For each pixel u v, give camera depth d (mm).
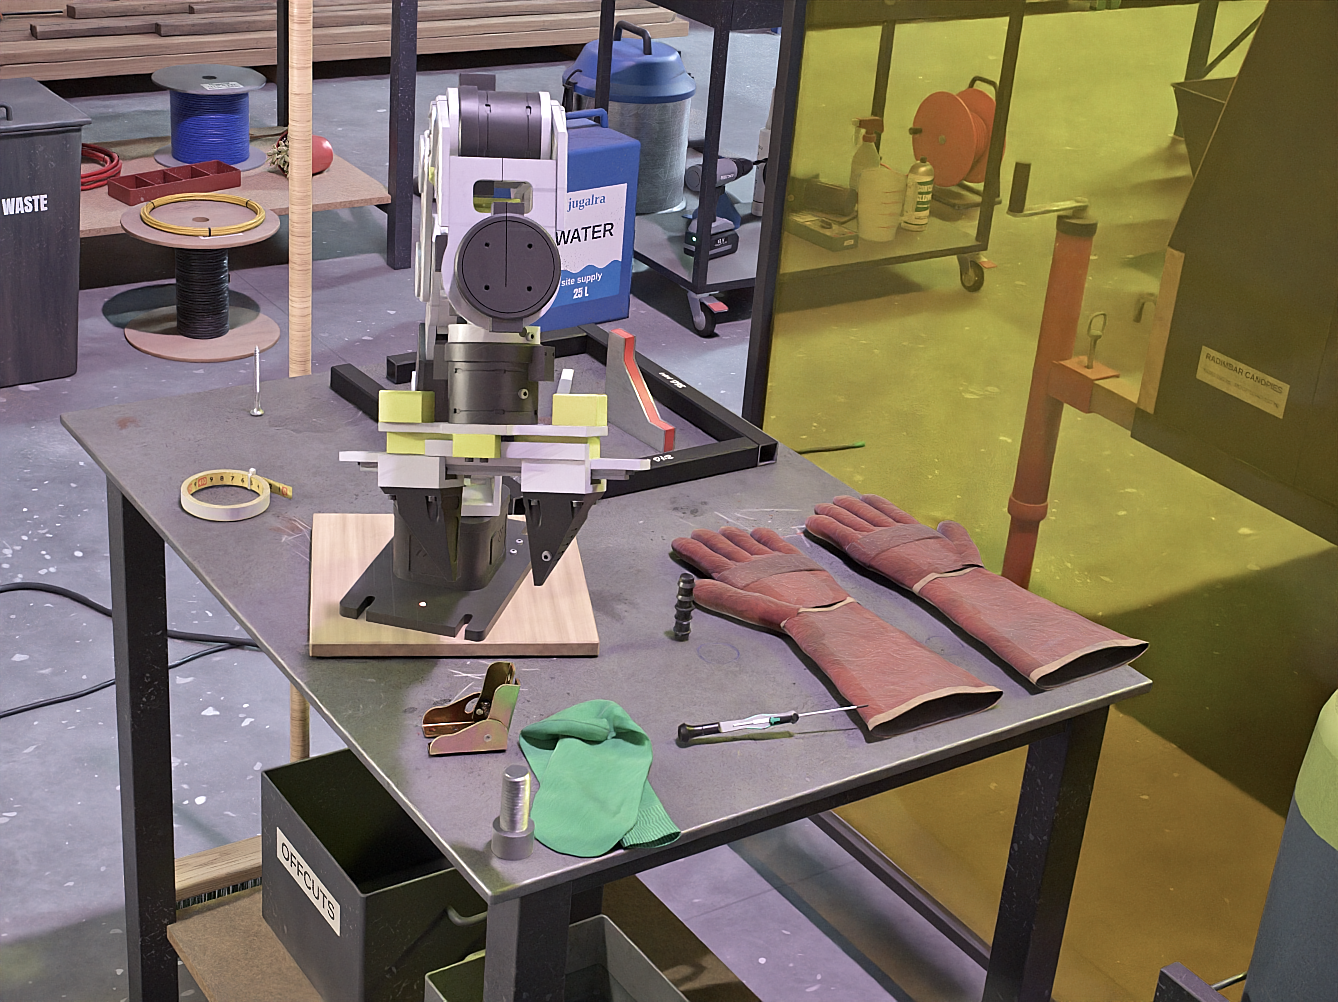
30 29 5943
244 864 2551
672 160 5286
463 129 1241
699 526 1936
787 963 2618
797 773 1562
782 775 1558
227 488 1927
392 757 1536
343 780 2318
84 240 4880
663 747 1580
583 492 1245
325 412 2106
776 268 2516
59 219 3965
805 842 2865
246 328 4428
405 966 2134
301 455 2007
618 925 2375
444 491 1282
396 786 1503
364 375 2140
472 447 1253
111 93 6068
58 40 5932
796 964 2618
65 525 3548
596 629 1709
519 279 1176
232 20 6173
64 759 2901
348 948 2118
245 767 2920
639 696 1646
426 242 1458
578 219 4482
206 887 2523
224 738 2984
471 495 1723
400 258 4864
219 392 2131
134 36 6048
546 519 1262
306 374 2327
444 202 1213
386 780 1512
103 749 2932
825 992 2572
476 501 1713
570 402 1271
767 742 1599
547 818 1476
